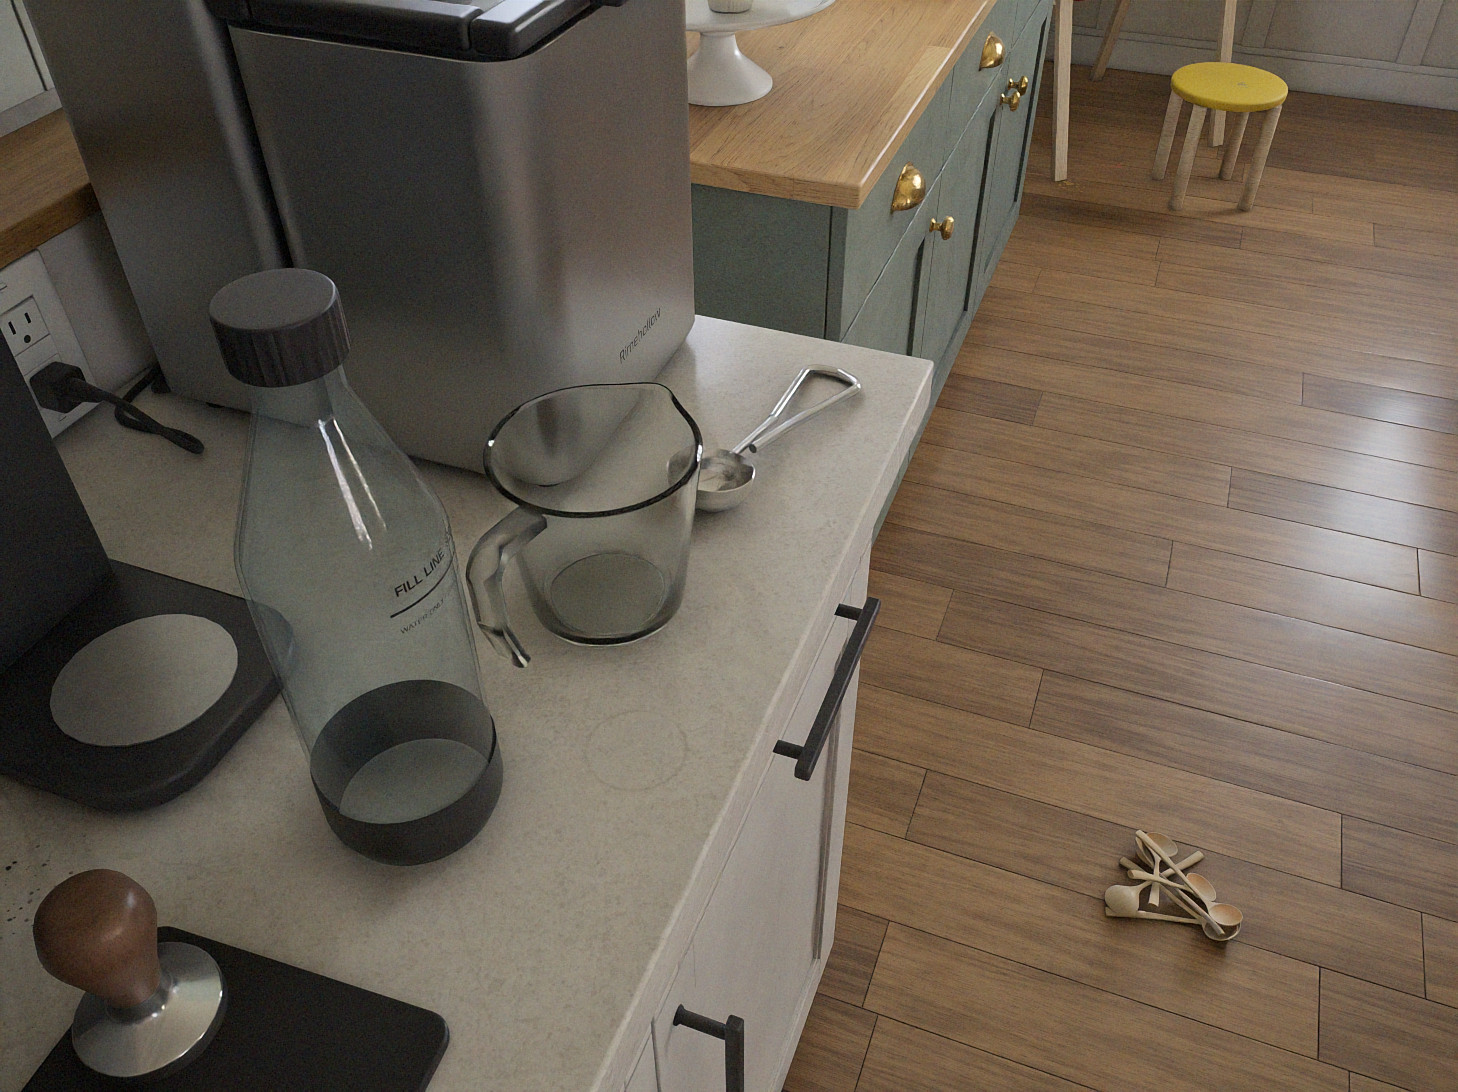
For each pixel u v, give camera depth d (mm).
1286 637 1921
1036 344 2573
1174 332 2605
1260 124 3432
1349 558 2060
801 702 871
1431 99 3501
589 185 664
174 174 684
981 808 1679
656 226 766
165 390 835
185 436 792
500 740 607
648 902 538
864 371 855
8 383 579
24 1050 489
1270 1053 1416
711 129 1332
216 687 607
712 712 620
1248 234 2938
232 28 611
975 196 2130
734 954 897
